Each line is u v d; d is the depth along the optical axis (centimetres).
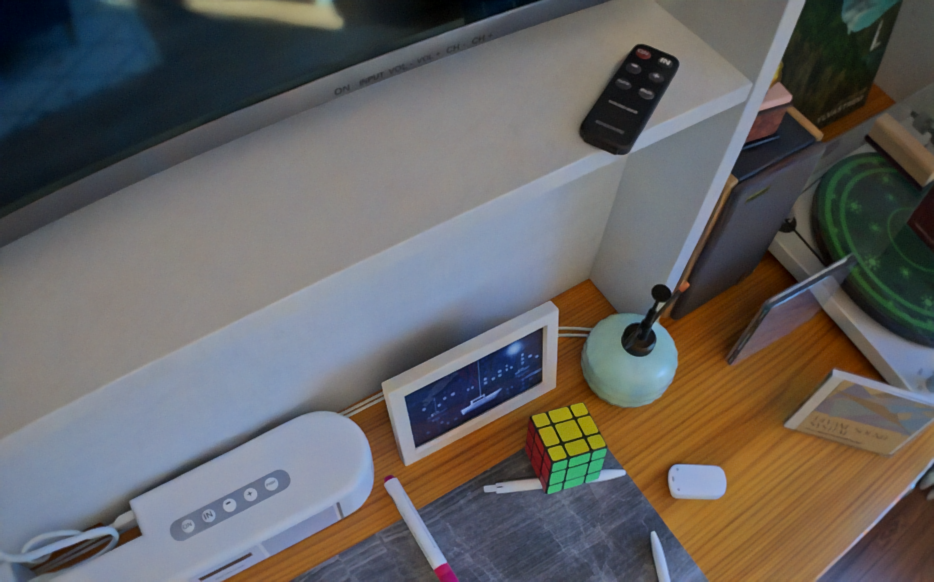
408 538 69.3
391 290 64.1
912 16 97.6
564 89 49.8
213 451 68.0
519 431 75.9
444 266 66.0
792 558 68.8
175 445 63.3
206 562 60.6
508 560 68.5
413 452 72.1
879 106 107.4
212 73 35.9
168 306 39.3
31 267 40.4
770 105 62.4
